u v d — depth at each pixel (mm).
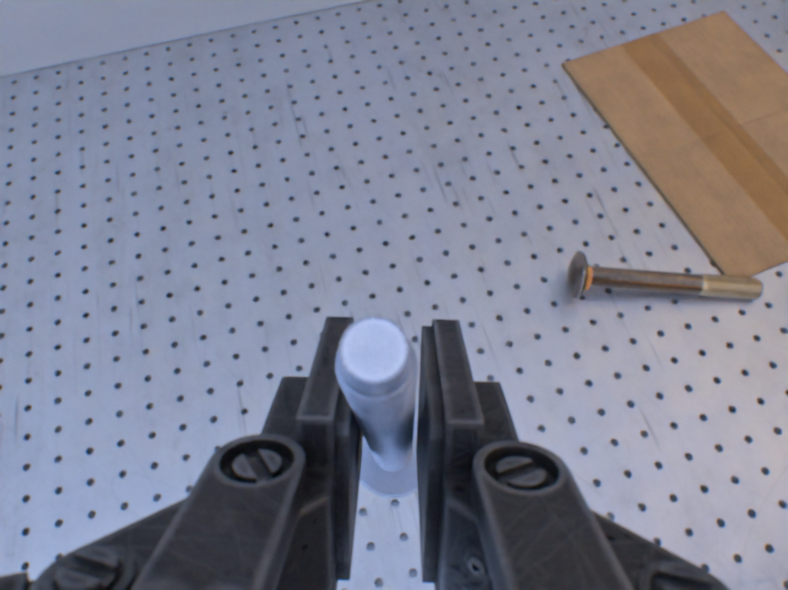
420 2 722
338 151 620
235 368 515
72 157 630
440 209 582
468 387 91
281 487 72
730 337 510
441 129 629
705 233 555
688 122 617
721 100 629
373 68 673
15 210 601
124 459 482
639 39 675
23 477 478
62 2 636
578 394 493
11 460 485
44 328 539
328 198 593
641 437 475
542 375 501
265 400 501
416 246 564
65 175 620
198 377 512
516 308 531
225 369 515
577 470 465
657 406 486
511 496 71
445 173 602
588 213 574
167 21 685
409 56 680
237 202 595
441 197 589
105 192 607
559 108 636
